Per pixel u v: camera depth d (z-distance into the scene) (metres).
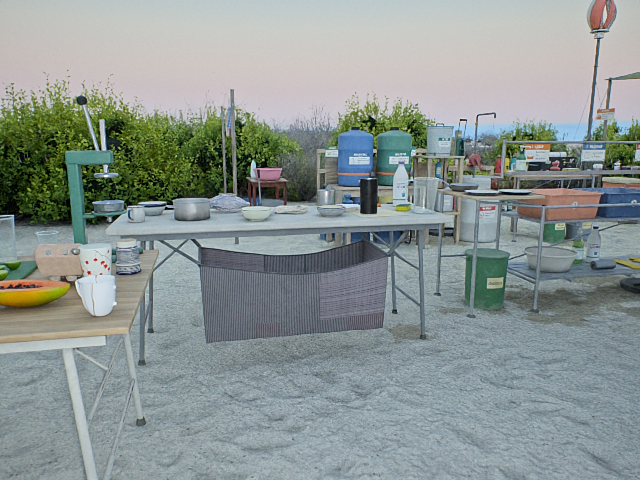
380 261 2.566
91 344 1.200
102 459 1.845
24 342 1.165
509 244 5.676
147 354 2.752
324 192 3.053
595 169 3.867
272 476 1.754
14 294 1.270
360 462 1.831
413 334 3.042
